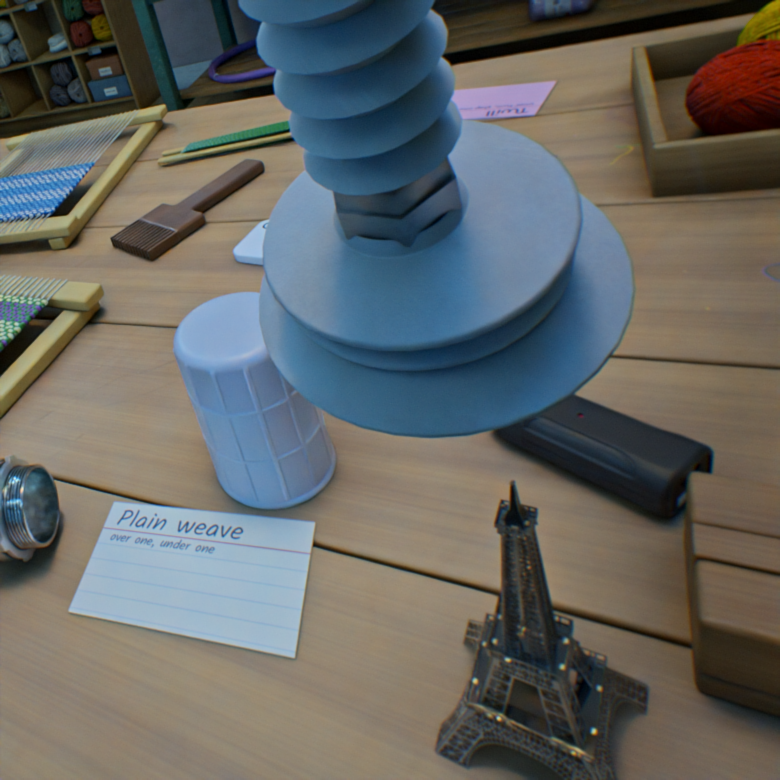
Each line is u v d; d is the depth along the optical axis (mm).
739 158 466
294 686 314
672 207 486
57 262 761
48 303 644
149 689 336
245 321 368
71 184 852
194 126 965
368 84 63
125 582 388
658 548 310
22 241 845
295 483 385
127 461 467
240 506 404
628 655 282
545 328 80
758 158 461
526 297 73
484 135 86
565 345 79
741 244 437
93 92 3686
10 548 402
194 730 314
